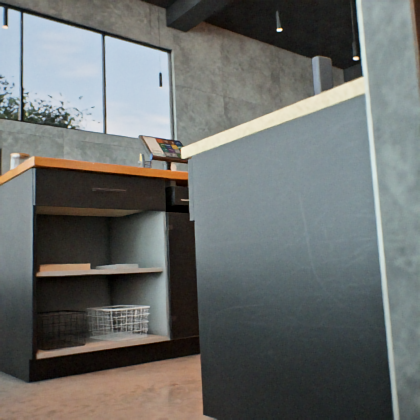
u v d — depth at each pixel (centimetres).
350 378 89.6
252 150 112.5
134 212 273.4
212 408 119.5
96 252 299.2
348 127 92.4
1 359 244.0
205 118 905.1
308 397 96.9
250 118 976.1
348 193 91.7
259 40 1019.7
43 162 218.9
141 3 850.8
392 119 81.4
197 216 127.6
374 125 84.0
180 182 273.5
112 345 232.7
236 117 953.2
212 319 121.0
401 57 80.6
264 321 107.2
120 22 819.6
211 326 121.2
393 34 81.9
